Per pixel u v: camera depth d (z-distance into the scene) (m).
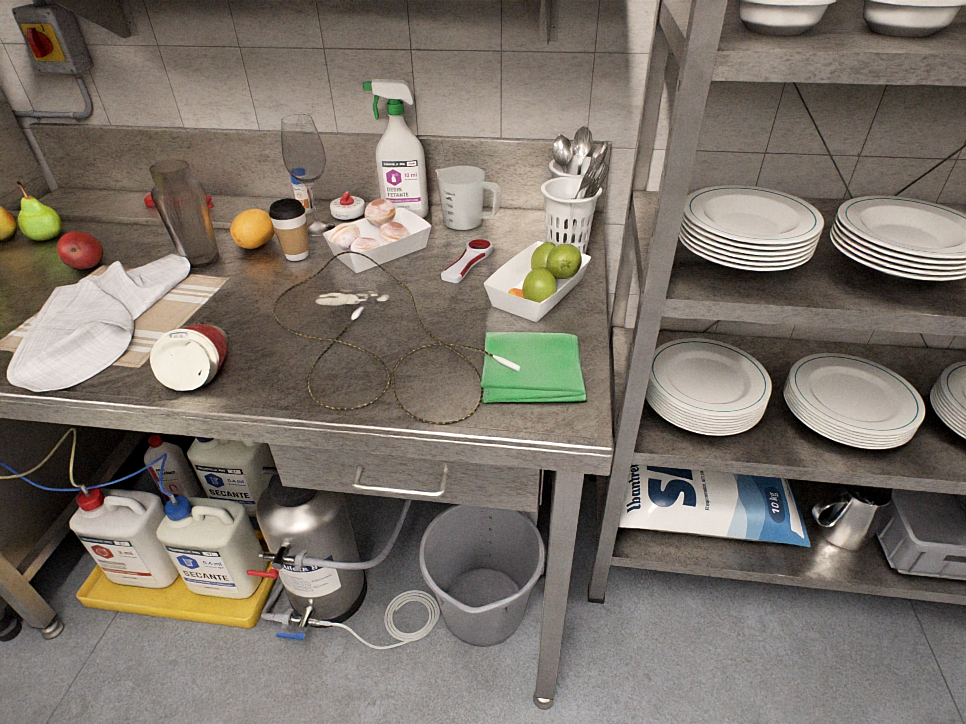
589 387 0.874
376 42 1.191
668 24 0.947
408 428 0.797
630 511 1.445
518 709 1.345
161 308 1.050
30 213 1.214
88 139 1.383
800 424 1.242
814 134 1.186
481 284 1.098
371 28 1.176
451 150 1.283
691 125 0.788
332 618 1.480
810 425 1.206
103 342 0.969
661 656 1.431
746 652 1.435
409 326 0.999
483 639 1.417
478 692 1.374
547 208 1.100
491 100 1.230
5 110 1.336
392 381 0.885
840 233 1.008
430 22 1.155
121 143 1.378
